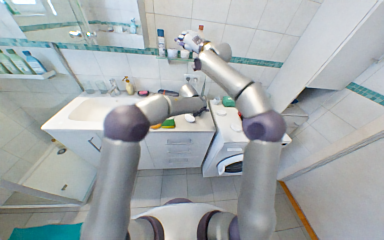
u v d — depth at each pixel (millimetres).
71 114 768
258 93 244
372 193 729
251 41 840
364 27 541
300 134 1158
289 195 1292
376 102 685
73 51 777
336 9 626
